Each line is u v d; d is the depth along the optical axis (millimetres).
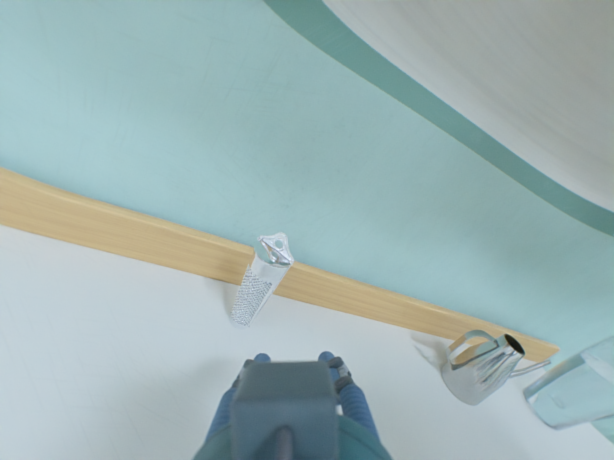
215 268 434
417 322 593
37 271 328
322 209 438
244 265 437
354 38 304
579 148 430
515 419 572
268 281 349
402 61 323
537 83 365
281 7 284
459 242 518
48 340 287
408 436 420
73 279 343
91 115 317
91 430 257
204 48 293
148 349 331
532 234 528
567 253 576
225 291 443
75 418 257
